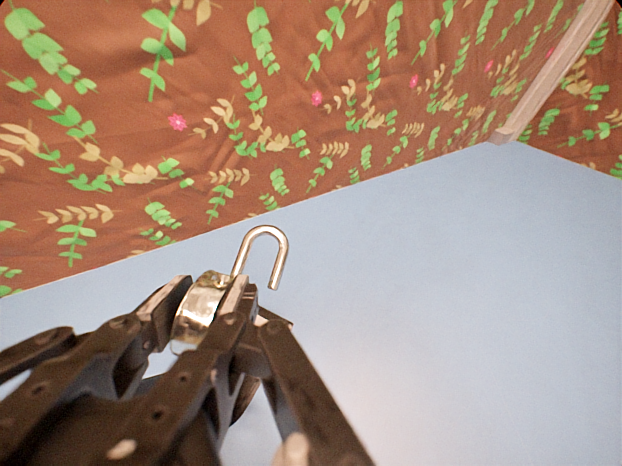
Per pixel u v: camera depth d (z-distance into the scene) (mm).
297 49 311
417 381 283
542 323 334
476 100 558
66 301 351
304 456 52
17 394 59
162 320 104
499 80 548
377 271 390
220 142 345
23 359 74
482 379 286
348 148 471
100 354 71
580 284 378
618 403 275
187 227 419
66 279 376
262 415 260
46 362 67
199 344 80
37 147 263
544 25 498
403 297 358
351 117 424
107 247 375
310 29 303
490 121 647
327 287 369
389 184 557
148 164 321
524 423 261
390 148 530
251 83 312
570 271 394
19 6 201
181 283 121
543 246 430
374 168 551
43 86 236
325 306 347
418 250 421
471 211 493
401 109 466
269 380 88
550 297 361
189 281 130
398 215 483
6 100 232
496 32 451
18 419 53
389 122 475
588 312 347
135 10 230
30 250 329
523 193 536
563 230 457
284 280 377
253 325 97
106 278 377
